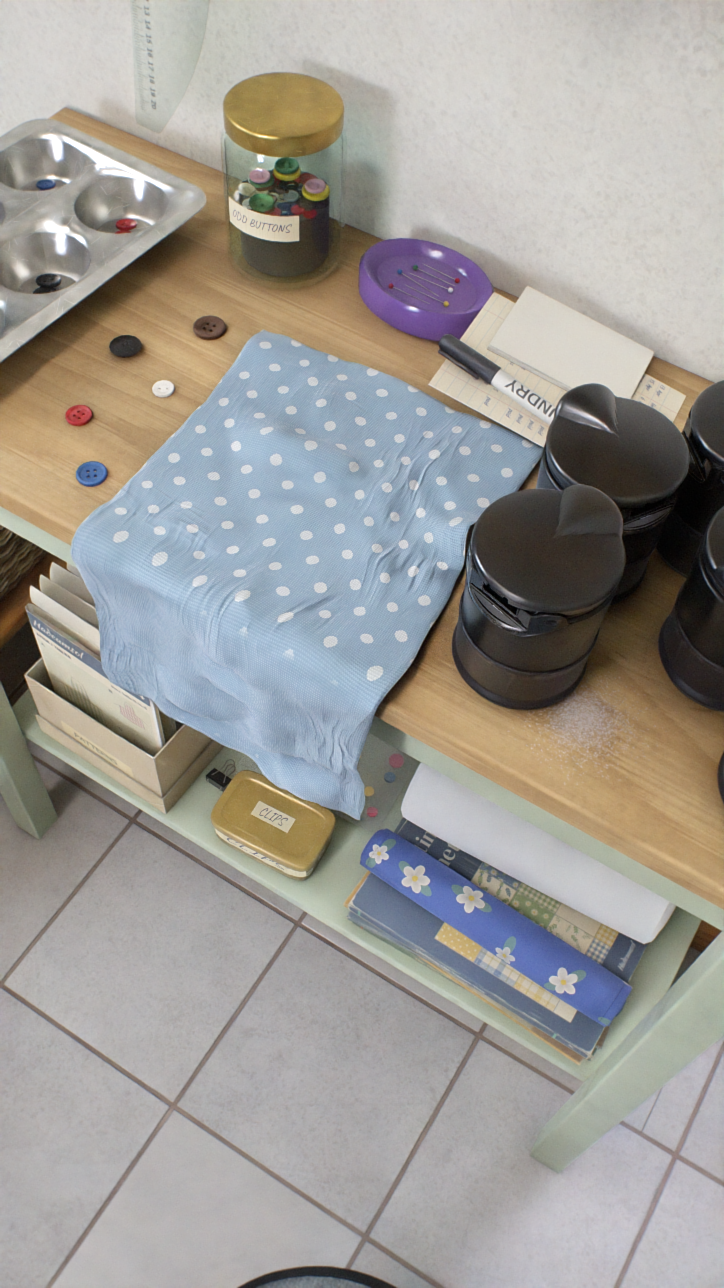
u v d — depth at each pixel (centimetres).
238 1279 116.0
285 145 71.6
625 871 67.0
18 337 73.1
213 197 86.8
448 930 111.3
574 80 68.1
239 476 70.2
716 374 78.0
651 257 74.2
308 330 78.8
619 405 61.5
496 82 71.0
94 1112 124.4
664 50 63.8
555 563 54.9
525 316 76.9
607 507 56.5
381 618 64.7
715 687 61.1
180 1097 125.9
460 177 77.7
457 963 109.5
